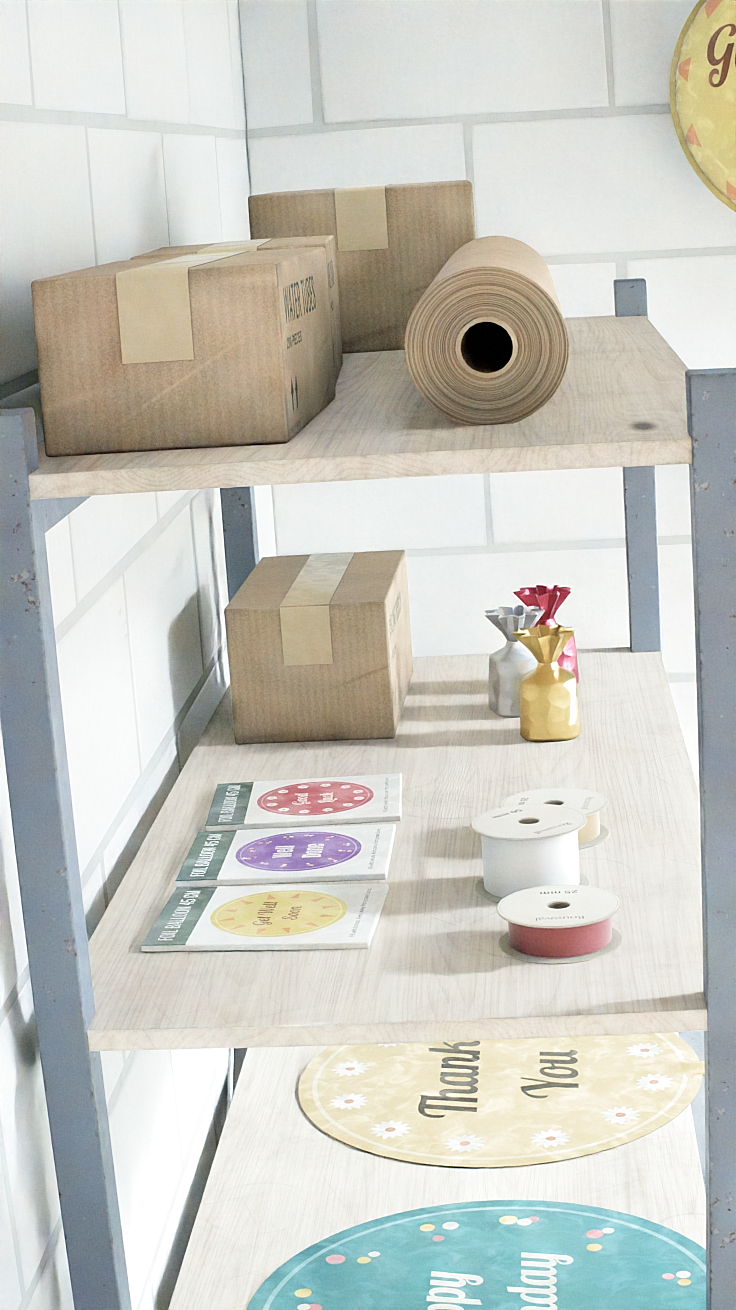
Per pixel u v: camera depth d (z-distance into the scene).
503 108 2.849
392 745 2.094
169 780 2.092
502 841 1.624
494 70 2.837
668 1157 2.052
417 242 2.035
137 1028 1.431
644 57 2.819
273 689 2.112
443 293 1.416
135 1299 1.776
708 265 2.882
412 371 1.430
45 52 1.655
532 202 2.878
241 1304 1.828
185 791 1.983
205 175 2.495
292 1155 2.114
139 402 1.408
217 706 2.292
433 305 1.418
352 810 1.871
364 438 1.406
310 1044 1.424
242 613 2.096
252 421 1.404
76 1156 1.454
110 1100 1.740
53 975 1.422
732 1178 1.426
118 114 1.967
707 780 1.360
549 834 1.614
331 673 2.103
